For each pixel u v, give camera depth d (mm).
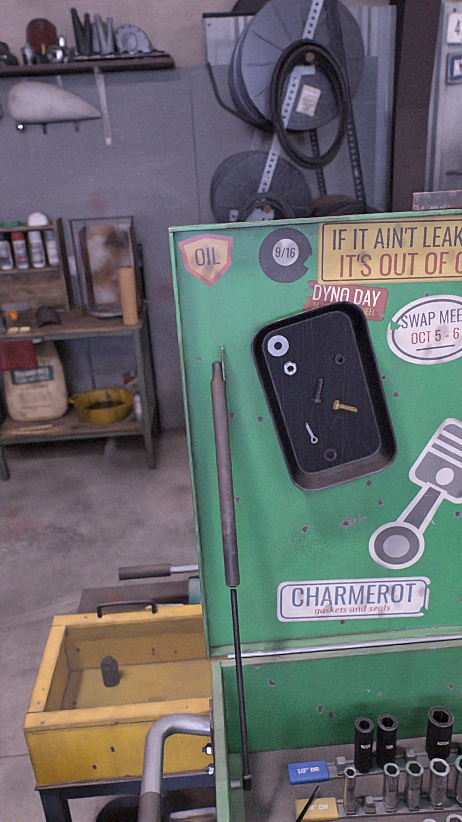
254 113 3057
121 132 3721
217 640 923
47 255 3953
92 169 3788
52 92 3494
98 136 3722
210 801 1567
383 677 918
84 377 4281
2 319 3553
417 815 857
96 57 3390
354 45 2734
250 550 879
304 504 860
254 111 3054
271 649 912
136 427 3829
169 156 3786
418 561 899
